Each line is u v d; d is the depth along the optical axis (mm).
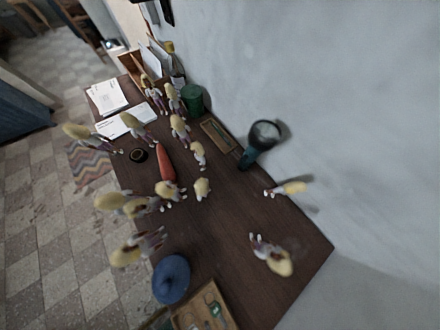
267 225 281
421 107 88
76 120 1406
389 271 182
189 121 409
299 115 172
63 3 1572
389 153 116
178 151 360
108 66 1869
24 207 1001
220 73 269
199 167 340
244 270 245
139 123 278
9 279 805
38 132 1324
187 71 413
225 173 334
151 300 783
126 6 1000
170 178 287
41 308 751
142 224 277
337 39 104
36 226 945
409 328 131
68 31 2348
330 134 152
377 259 194
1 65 1054
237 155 358
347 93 118
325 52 115
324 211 238
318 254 259
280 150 247
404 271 166
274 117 212
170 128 395
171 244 262
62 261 857
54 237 917
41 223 955
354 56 102
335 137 149
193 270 244
